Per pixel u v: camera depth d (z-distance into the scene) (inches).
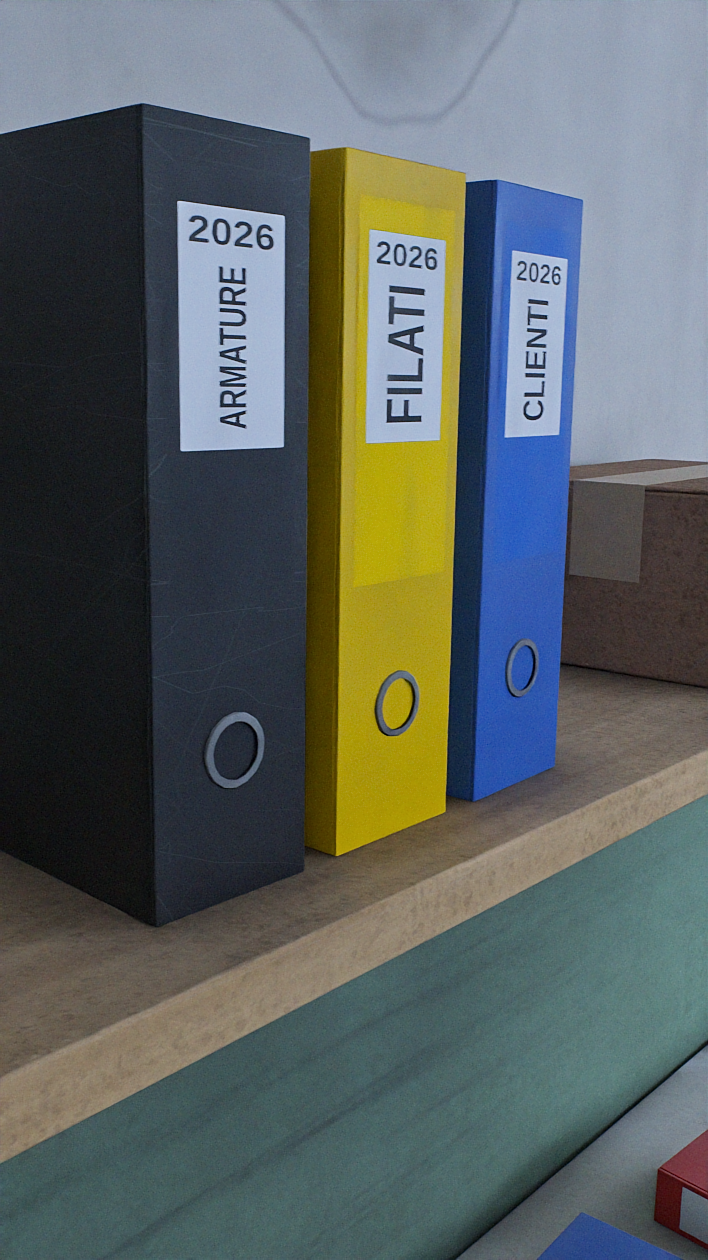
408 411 18.69
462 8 31.86
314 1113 33.95
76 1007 14.36
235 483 16.25
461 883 18.82
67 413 16.21
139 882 16.55
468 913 19.09
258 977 15.66
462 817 20.79
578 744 25.07
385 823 19.78
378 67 29.87
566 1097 44.94
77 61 23.68
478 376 20.18
